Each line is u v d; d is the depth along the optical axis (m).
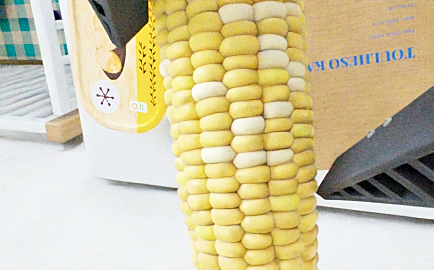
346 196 0.102
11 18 1.371
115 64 0.418
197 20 0.099
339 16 0.379
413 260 0.387
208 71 0.099
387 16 0.365
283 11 0.101
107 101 0.439
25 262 0.416
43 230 0.473
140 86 0.417
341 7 0.376
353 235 0.431
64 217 0.500
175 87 0.107
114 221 0.484
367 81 0.392
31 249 0.438
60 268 0.404
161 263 0.403
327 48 0.393
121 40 0.120
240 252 0.100
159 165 0.523
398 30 0.366
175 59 0.106
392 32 0.369
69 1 0.406
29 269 0.405
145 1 0.118
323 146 0.432
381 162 0.077
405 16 0.360
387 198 0.088
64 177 0.614
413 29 0.362
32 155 0.711
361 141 0.104
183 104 0.105
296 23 0.105
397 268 0.377
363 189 0.093
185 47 0.103
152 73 0.407
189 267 0.395
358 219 0.461
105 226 0.475
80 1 0.405
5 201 0.549
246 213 0.099
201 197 0.104
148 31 0.391
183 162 0.107
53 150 0.730
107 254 0.422
